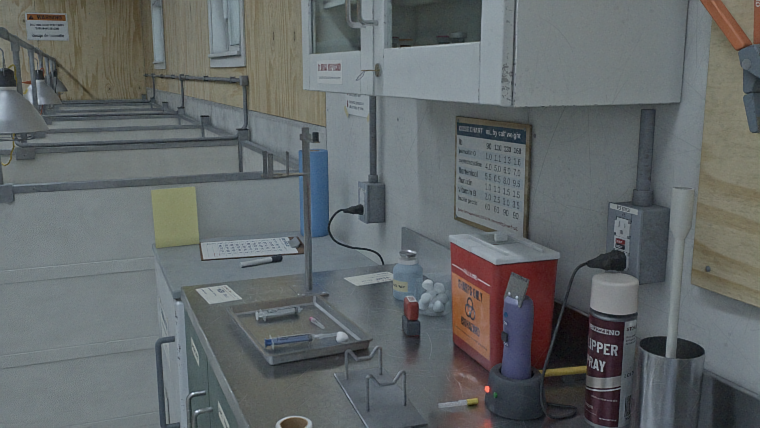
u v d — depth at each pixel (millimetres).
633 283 1030
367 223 2103
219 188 2513
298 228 2645
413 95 1175
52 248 2346
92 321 2432
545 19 936
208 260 2100
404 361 1321
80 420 2474
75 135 4567
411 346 1393
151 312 2500
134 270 2450
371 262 2073
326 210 2394
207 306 1634
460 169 1657
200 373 1579
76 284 2393
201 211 2504
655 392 963
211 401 1450
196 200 2491
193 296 1707
